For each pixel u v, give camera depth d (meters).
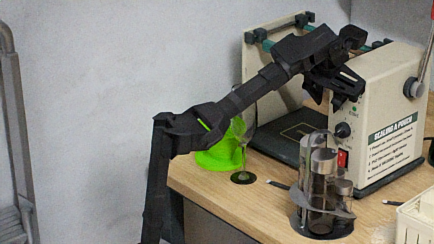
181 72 2.138
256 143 2.169
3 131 1.862
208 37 2.156
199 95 2.206
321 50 1.715
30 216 1.878
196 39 2.133
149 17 2.013
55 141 1.961
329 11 2.421
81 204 2.076
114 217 2.160
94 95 1.988
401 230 1.799
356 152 1.957
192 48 2.134
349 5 2.469
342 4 2.447
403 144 2.048
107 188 2.112
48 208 2.015
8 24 1.780
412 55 1.985
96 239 2.147
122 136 2.085
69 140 1.986
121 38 1.982
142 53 2.037
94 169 2.064
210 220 2.400
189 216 2.338
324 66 1.791
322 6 2.395
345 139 1.966
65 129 1.968
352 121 1.933
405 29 2.361
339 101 1.838
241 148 2.178
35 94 1.882
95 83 1.978
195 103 2.206
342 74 1.907
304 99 2.483
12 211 1.922
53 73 1.894
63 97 1.933
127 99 2.056
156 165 1.673
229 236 2.477
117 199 2.146
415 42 2.352
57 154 1.977
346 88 1.805
